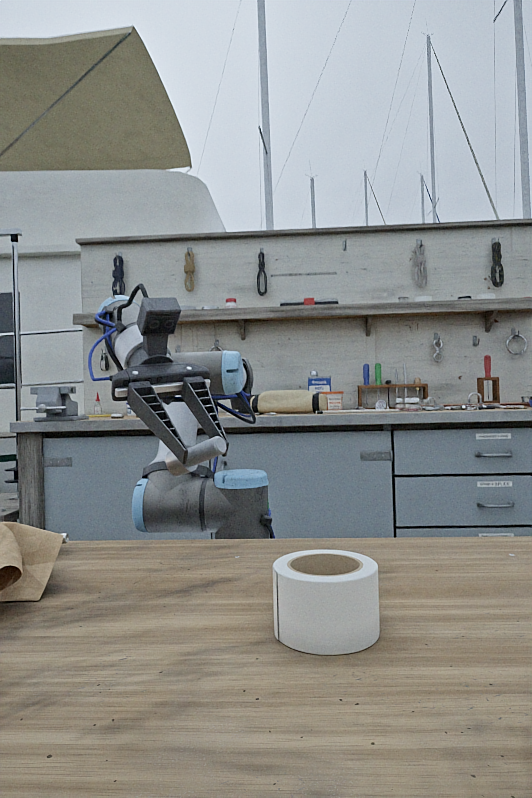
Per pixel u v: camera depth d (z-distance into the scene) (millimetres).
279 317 2413
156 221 4447
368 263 2548
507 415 1841
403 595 466
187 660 358
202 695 315
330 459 1925
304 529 1929
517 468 1885
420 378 2530
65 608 456
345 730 278
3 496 2409
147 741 274
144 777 247
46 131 6137
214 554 606
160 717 294
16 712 302
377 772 247
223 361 757
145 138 6276
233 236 2561
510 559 560
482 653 358
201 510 843
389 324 2540
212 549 627
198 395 627
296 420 1885
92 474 1978
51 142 6356
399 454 1910
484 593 466
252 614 433
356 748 264
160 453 910
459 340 2520
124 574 543
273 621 418
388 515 1912
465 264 2520
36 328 4196
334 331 2556
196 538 1953
